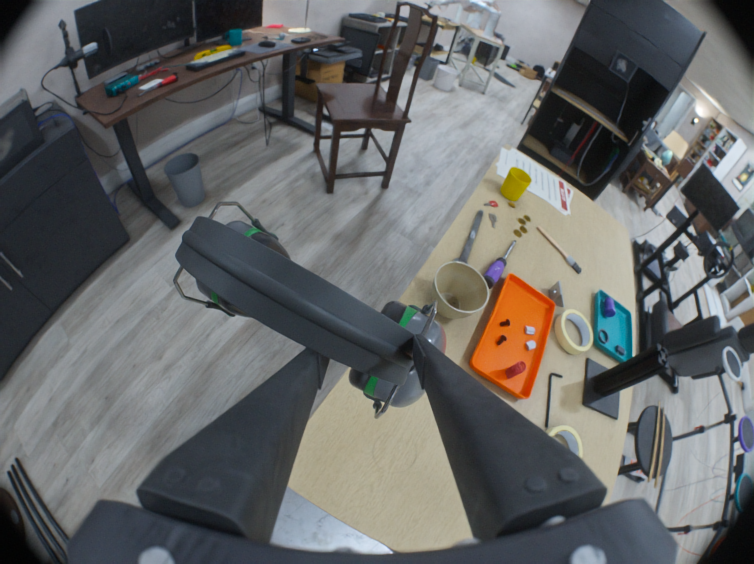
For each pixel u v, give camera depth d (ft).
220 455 0.180
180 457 0.167
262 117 6.982
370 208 5.614
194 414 3.116
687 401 4.326
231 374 3.520
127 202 4.714
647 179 9.268
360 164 6.357
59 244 2.778
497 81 13.457
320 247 4.902
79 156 2.509
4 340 2.110
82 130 3.427
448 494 1.175
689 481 3.108
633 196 9.496
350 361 0.450
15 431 1.901
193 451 0.178
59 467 2.013
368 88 5.236
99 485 2.156
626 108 4.684
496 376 1.560
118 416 2.778
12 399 2.131
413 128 7.795
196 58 3.515
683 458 3.460
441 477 1.222
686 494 2.928
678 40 2.133
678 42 2.158
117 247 3.904
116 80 3.027
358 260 4.890
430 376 0.381
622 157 4.499
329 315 0.422
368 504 1.108
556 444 0.186
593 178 5.904
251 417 0.241
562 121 6.299
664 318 4.565
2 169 1.522
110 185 4.683
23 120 1.520
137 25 2.485
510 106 11.156
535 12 14.814
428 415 1.395
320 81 7.244
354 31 7.477
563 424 1.445
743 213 6.317
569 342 1.688
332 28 7.412
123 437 2.652
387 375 0.503
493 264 1.935
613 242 2.621
